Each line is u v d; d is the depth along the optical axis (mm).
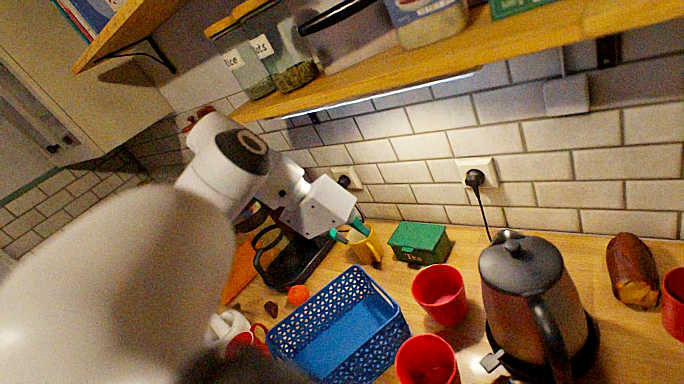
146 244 188
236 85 1026
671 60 475
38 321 139
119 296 158
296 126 1010
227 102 1107
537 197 742
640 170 594
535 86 590
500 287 493
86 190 1814
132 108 1221
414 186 919
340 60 618
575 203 703
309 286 1007
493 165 737
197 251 214
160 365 156
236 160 434
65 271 158
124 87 1202
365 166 968
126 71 1206
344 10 557
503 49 375
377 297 840
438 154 802
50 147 1326
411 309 787
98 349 143
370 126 853
